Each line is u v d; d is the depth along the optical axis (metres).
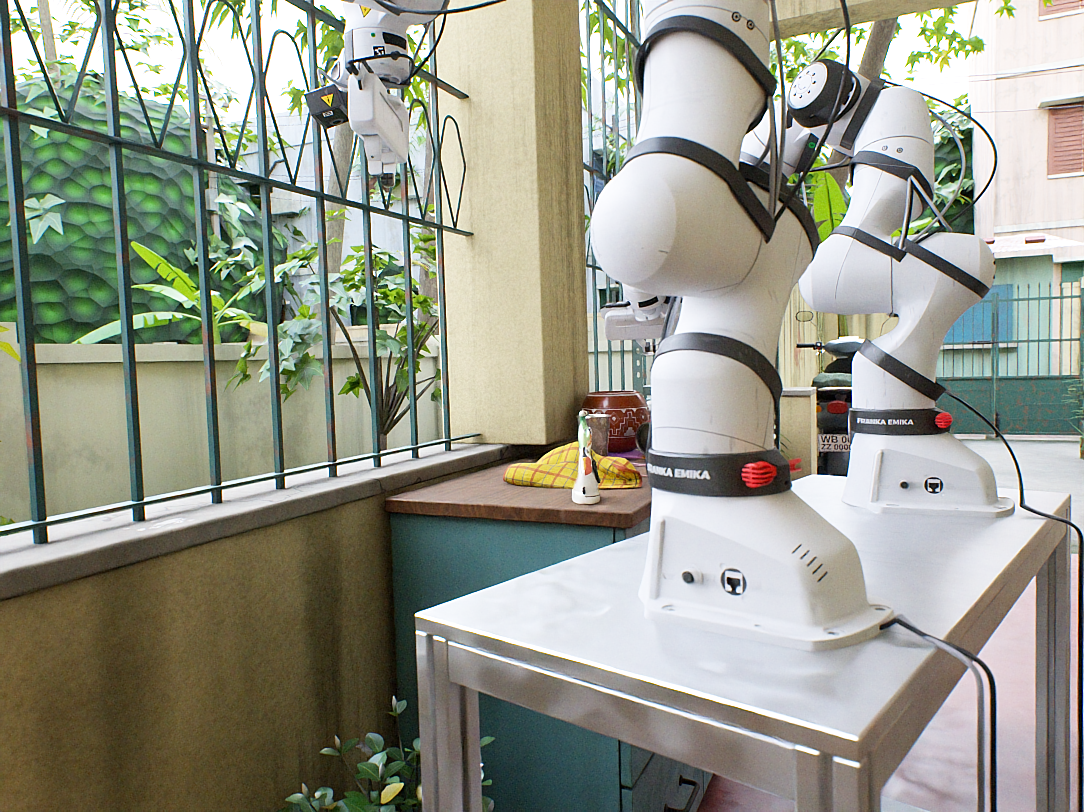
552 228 1.752
